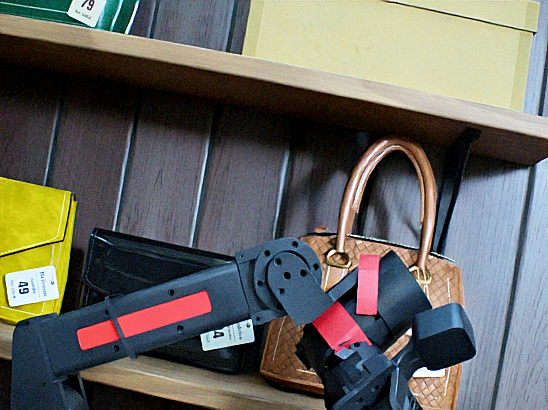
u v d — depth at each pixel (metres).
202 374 1.089
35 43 1.063
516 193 1.219
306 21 1.040
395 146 1.115
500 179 1.222
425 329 0.848
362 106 1.046
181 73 1.076
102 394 1.248
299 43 1.040
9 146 1.272
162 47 1.027
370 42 1.034
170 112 1.257
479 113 0.999
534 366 1.208
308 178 1.240
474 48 1.026
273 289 0.880
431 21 1.030
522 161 1.192
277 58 1.041
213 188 1.249
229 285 0.894
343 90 1.011
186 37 1.260
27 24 1.039
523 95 1.019
